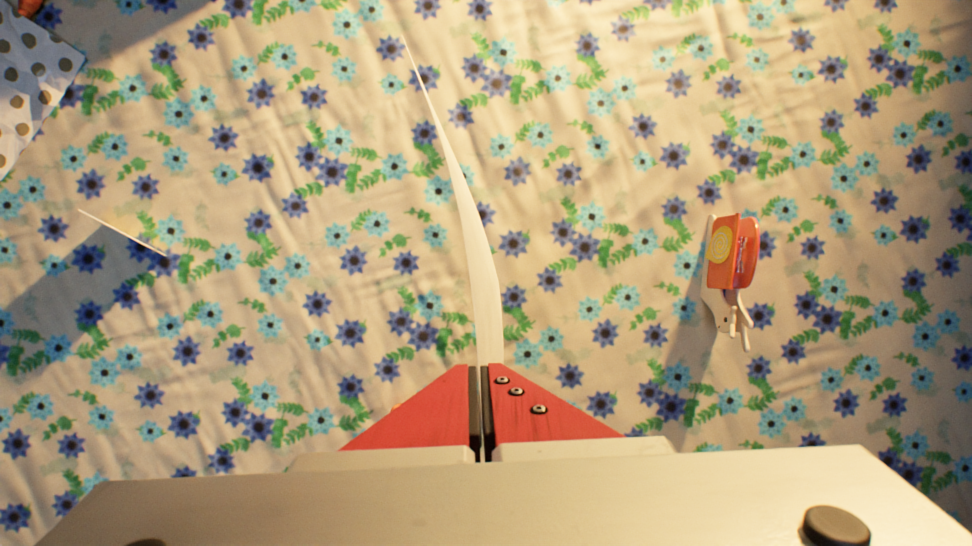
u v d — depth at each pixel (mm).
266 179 467
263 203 468
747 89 483
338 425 474
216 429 470
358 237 472
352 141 470
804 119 486
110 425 466
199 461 470
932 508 59
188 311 467
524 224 477
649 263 482
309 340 471
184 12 462
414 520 60
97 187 462
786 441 491
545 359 480
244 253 468
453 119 473
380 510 62
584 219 479
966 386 497
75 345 463
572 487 65
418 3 470
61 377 463
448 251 475
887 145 489
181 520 61
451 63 472
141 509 63
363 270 472
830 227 489
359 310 473
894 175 490
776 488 63
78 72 459
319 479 68
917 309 493
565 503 62
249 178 467
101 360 465
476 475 67
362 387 474
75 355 464
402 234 473
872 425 494
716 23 481
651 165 481
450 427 99
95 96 460
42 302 462
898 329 493
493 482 66
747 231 447
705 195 483
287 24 466
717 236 466
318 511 62
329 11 467
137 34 461
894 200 491
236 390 470
